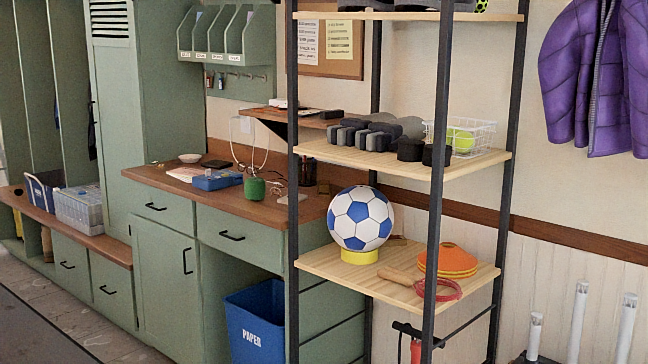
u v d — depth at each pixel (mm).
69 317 3179
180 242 2390
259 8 2359
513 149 1800
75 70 3247
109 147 2884
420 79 2023
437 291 1741
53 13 3102
